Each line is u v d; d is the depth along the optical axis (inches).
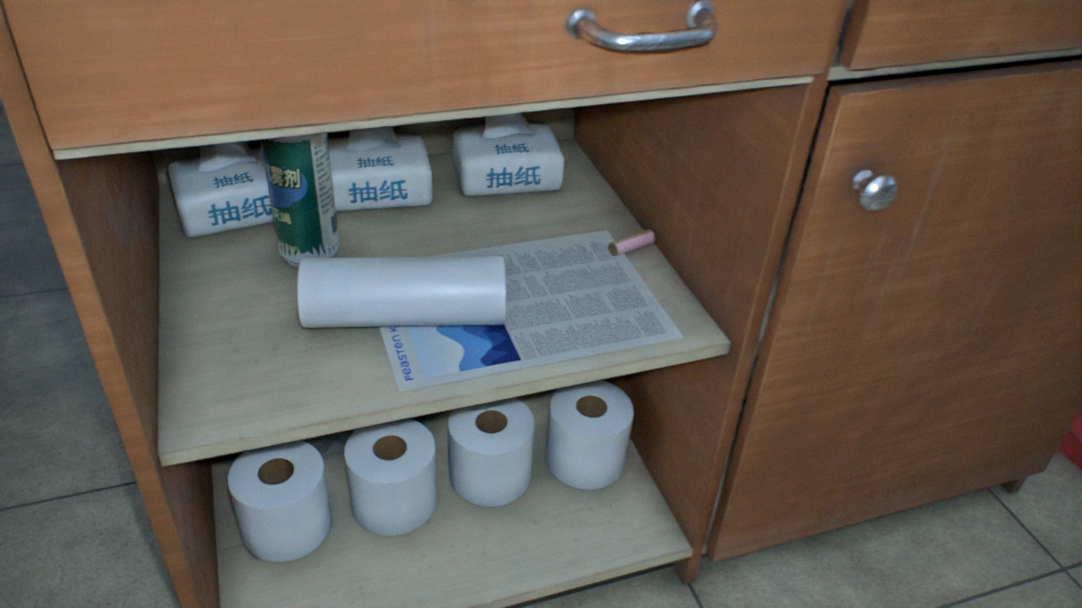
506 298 36.83
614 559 41.59
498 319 34.18
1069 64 30.46
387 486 39.81
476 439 41.97
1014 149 31.58
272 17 20.46
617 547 42.15
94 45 19.58
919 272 34.06
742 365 35.10
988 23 27.64
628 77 24.56
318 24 20.90
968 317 36.97
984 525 48.22
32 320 58.01
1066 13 28.46
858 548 46.56
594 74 24.15
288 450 40.84
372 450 43.90
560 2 22.56
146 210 36.54
